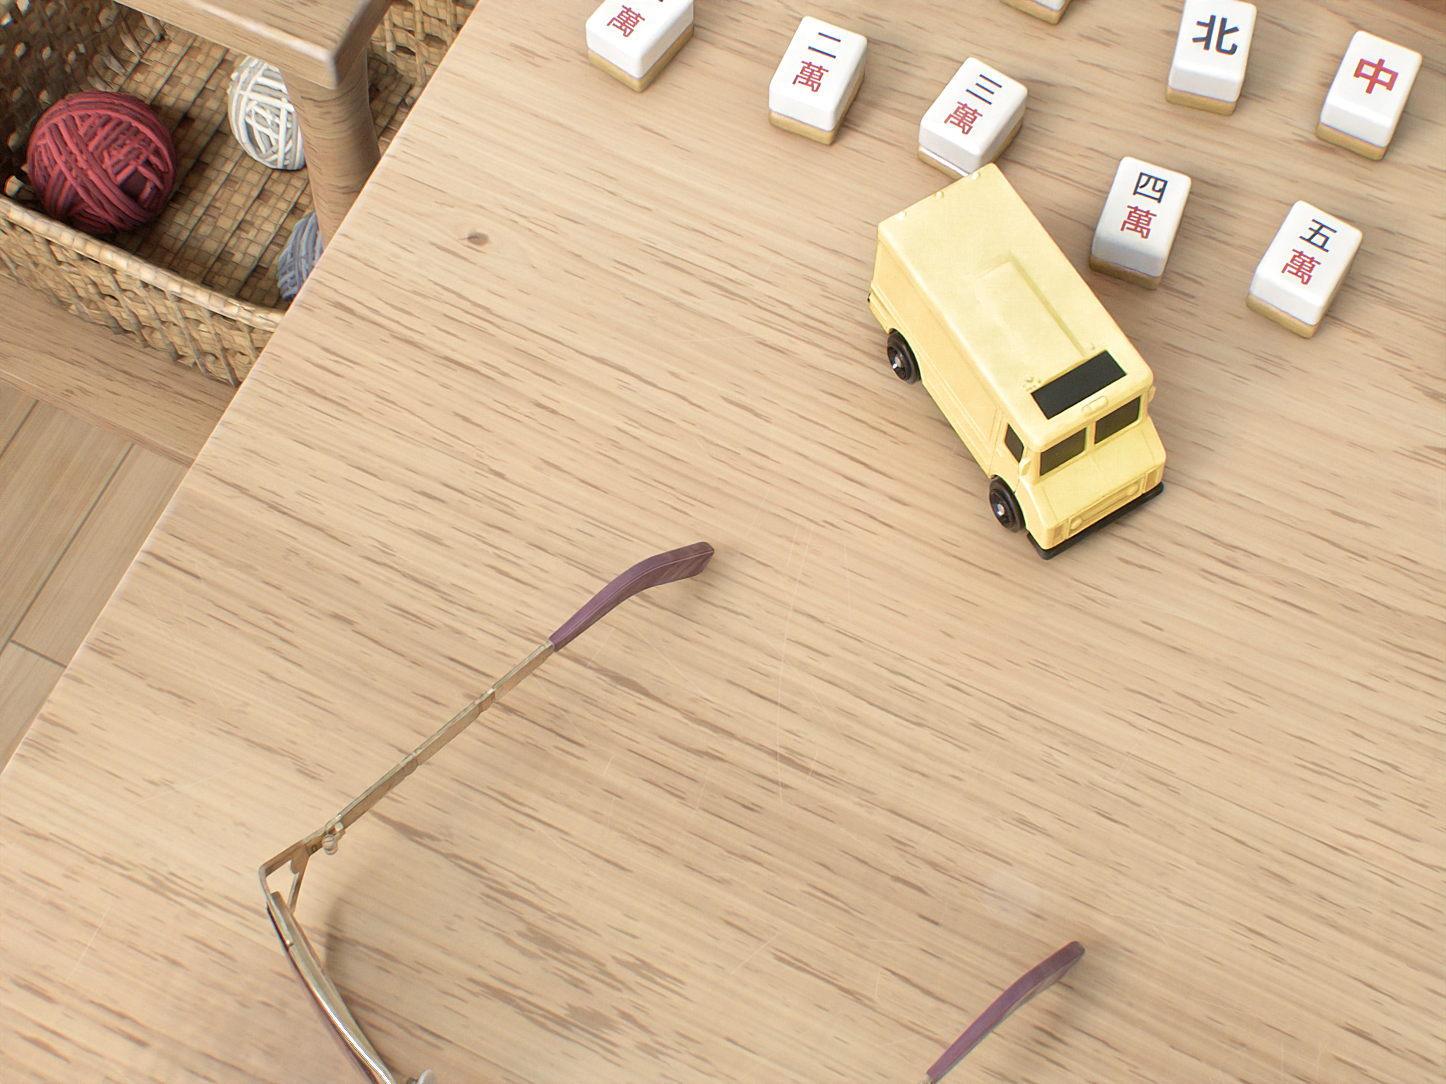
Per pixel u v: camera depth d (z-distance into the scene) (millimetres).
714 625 566
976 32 654
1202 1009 520
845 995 522
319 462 588
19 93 1374
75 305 1274
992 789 545
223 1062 515
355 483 585
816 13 657
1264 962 525
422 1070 514
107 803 544
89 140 1267
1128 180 608
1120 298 611
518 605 568
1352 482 585
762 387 598
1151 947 527
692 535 578
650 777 547
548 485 584
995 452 567
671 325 607
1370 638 564
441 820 542
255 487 584
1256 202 626
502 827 541
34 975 524
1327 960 525
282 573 573
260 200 1337
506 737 552
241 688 558
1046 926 529
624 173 631
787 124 634
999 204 576
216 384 1278
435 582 571
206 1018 519
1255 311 608
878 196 627
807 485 584
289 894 519
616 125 638
